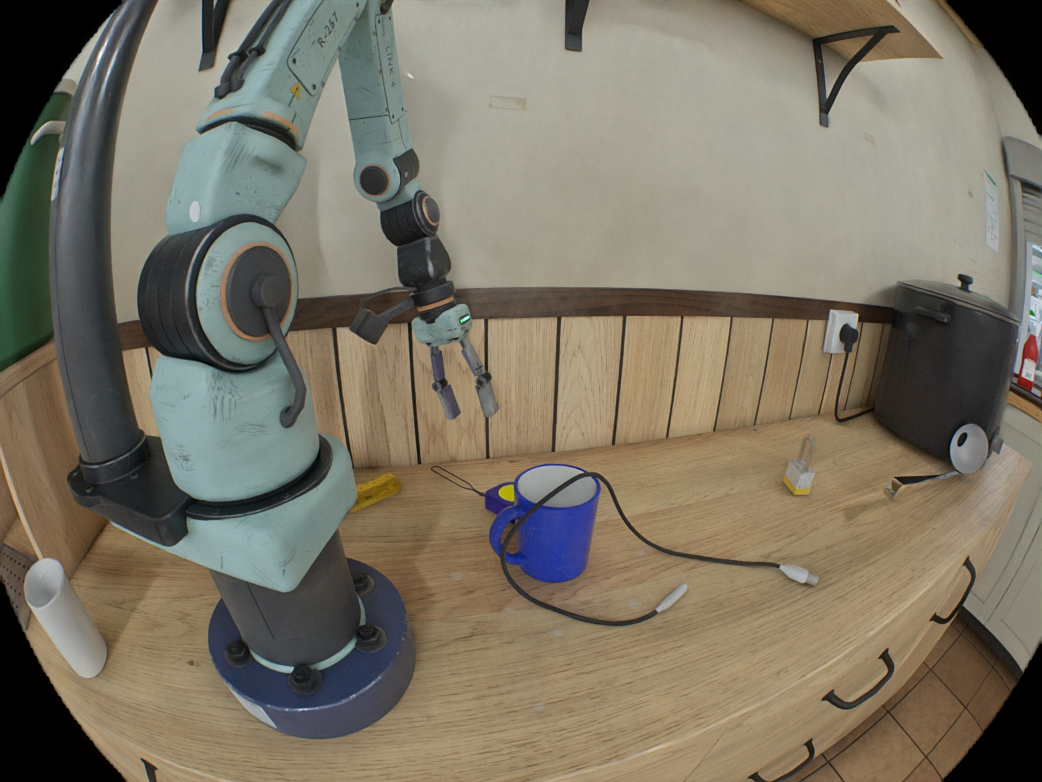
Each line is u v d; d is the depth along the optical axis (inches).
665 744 9.36
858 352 31.36
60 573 7.65
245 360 7.53
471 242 21.13
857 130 24.31
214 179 6.22
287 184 8.06
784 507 20.30
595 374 25.37
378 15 9.83
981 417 20.39
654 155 21.77
